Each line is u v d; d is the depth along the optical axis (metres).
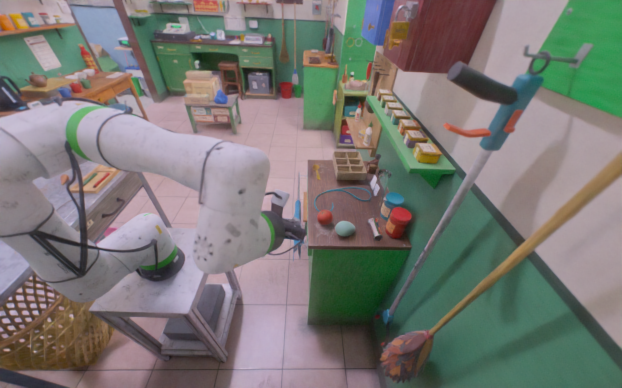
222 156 0.365
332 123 3.328
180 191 2.257
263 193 0.407
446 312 0.666
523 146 0.444
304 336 1.348
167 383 1.165
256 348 1.293
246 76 4.243
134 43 3.365
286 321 1.405
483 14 0.527
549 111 0.398
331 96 3.075
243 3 3.526
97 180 1.054
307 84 2.971
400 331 0.965
